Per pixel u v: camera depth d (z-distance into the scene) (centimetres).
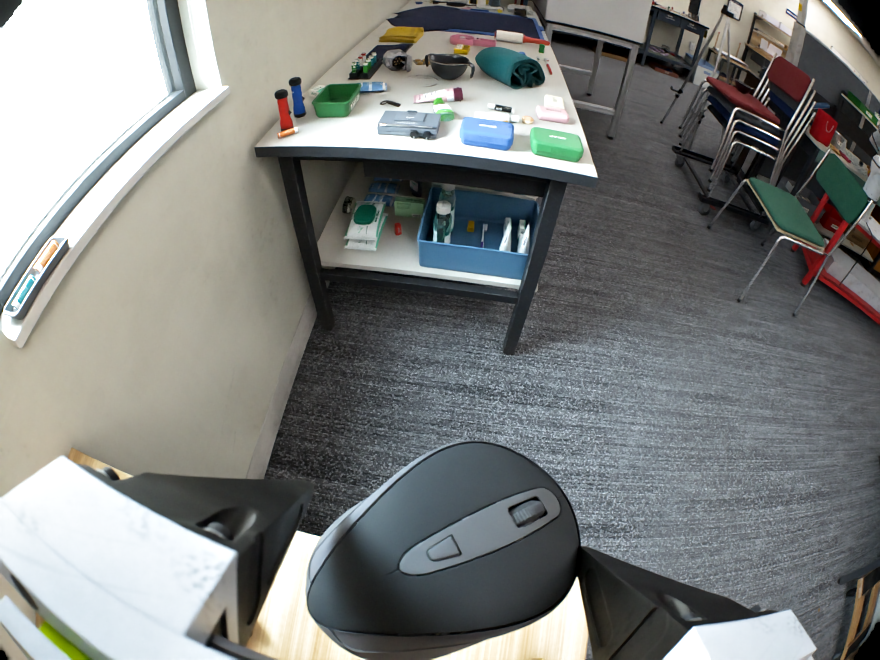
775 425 126.8
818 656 62.7
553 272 166.8
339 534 11.4
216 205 76.5
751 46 329.3
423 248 116.2
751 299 165.4
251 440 108.3
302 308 137.9
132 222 52.5
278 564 9.2
